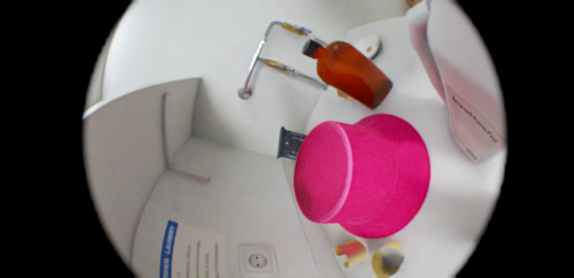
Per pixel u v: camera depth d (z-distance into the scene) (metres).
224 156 0.486
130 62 0.190
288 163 0.601
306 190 0.223
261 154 0.614
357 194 0.133
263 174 0.493
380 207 0.153
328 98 0.488
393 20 0.210
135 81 0.261
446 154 0.111
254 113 0.537
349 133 0.159
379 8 0.392
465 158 0.073
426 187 0.129
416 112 0.179
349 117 0.363
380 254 0.144
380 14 0.414
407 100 0.200
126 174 0.091
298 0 0.347
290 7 0.360
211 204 0.282
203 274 0.108
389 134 0.193
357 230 0.206
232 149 0.551
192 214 0.224
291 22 0.397
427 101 0.156
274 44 0.429
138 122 0.130
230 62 0.418
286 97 0.541
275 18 0.375
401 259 0.108
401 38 0.199
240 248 0.205
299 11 0.376
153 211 0.152
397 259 0.115
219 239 0.205
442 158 0.118
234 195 0.348
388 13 0.409
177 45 0.301
